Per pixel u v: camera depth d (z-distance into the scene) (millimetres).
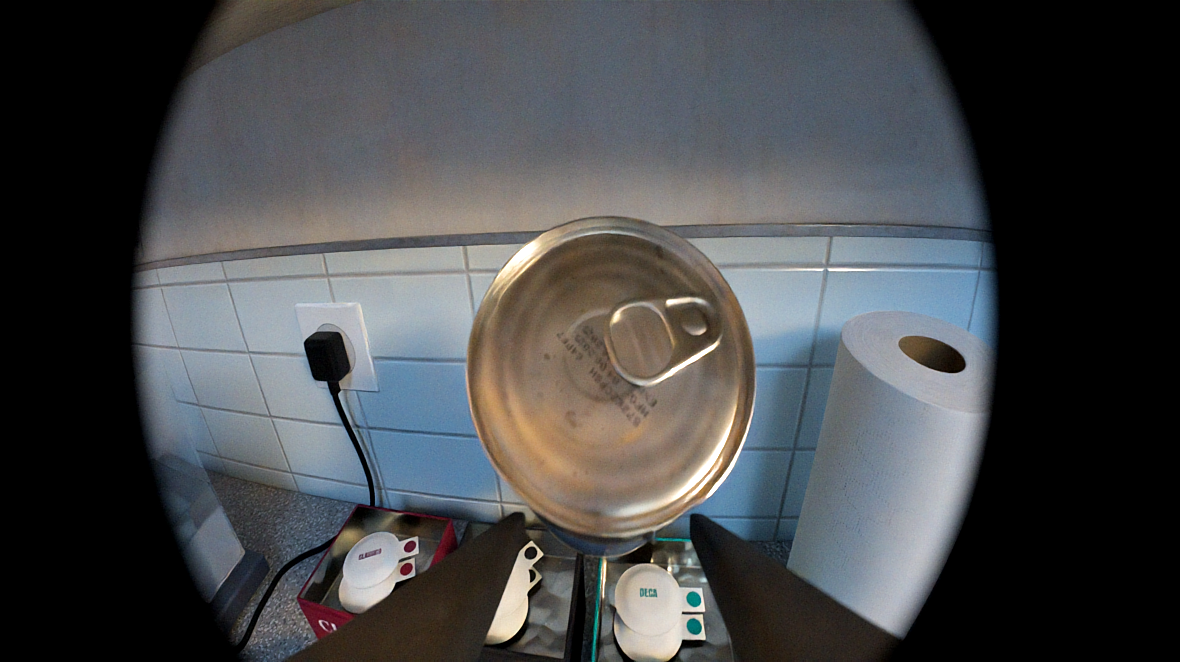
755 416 337
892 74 237
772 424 338
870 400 194
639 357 116
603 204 302
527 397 112
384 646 64
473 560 100
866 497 202
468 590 86
